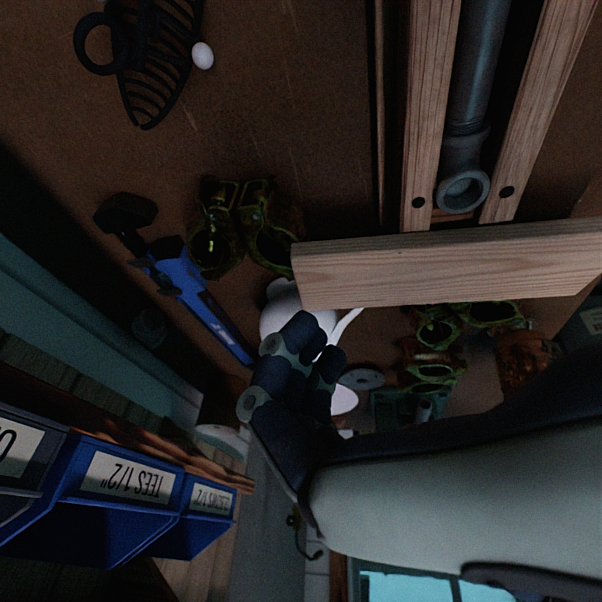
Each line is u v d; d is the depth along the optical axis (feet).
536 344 1.108
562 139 0.701
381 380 1.674
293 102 0.676
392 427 1.869
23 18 0.591
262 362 0.366
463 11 0.467
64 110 0.720
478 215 0.707
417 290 0.855
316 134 0.727
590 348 0.172
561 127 0.682
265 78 0.644
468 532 0.168
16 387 0.507
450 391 1.768
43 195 0.915
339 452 0.221
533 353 1.087
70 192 0.900
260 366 0.364
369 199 0.856
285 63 0.621
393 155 0.704
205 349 1.638
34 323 1.139
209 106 0.693
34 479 0.506
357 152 0.754
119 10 0.536
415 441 0.204
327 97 0.664
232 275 1.148
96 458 0.638
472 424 0.193
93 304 1.363
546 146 0.715
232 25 0.579
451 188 0.656
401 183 0.644
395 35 0.537
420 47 0.464
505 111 0.546
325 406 0.424
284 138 0.739
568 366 0.165
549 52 0.459
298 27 0.576
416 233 0.730
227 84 0.657
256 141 0.749
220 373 1.877
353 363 1.658
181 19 0.577
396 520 0.186
